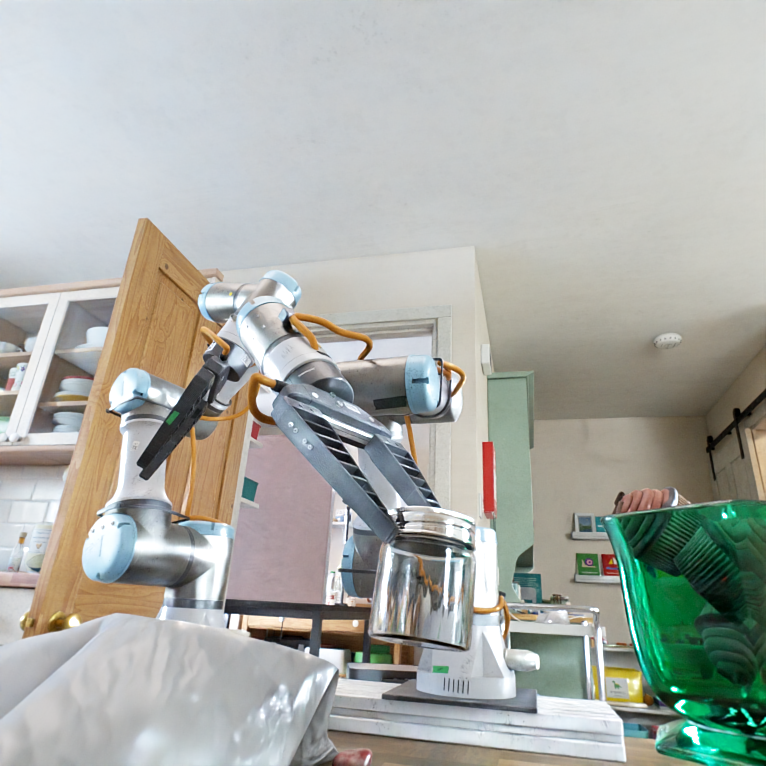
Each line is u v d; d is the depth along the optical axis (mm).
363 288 2529
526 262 2573
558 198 2174
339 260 2624
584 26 1543
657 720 3618
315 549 2828
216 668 374
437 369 661
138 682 345
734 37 1550
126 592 1633
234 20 1578
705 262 2505
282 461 3070
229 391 948
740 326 3015
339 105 1825
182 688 351
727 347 3246
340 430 467
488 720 638
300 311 2561
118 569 724
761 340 3148
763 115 1779
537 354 3457
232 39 1632
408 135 1925
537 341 3296
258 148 2015
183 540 809
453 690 669
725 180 2043
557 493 4328
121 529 736
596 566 4029
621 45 1588
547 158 1989
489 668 692
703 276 2605
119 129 1967
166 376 1872
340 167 2080
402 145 1967
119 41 1656
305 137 1956
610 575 3967
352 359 3667
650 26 1534
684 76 1667
